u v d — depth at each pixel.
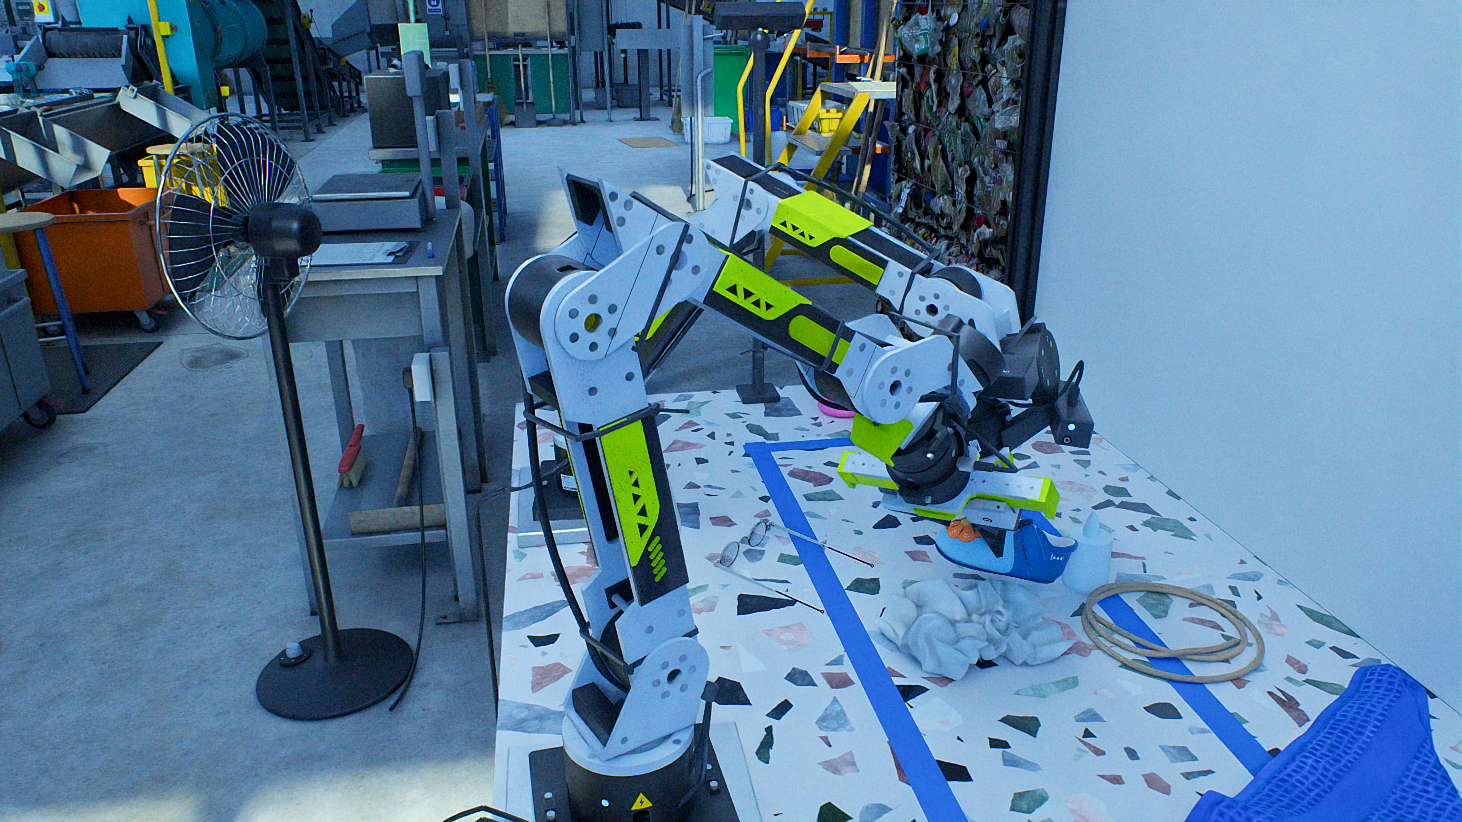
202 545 2.865
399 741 2.104
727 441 1.481
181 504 3.100
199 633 2.466
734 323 0.721
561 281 0.584
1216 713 0.913
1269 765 0.835
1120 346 1.425
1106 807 0.808
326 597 2.228
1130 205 1.377
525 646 1.011
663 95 16.486
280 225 1.883
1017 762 0.856
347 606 2.574
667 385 4.048
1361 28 0.969
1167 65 1.274
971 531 1.026
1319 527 1.068
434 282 2.300
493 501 3.113
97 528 2.960
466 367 3.017
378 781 1.996
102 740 2.109
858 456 0.916
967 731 0.892
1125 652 0.999
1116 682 0.956
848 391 0.729
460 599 2.484
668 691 0.714
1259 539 1.163
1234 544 1.197
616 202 0.582
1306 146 1.049
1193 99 1.228
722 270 0.630
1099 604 1.079
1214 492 1.238
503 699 0.935
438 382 2.281
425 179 2.680
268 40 11.449
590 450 0.693
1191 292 1.257
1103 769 0.848
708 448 1.458
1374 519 0.993
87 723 2.159
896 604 1.040
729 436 1.498
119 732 2.132
